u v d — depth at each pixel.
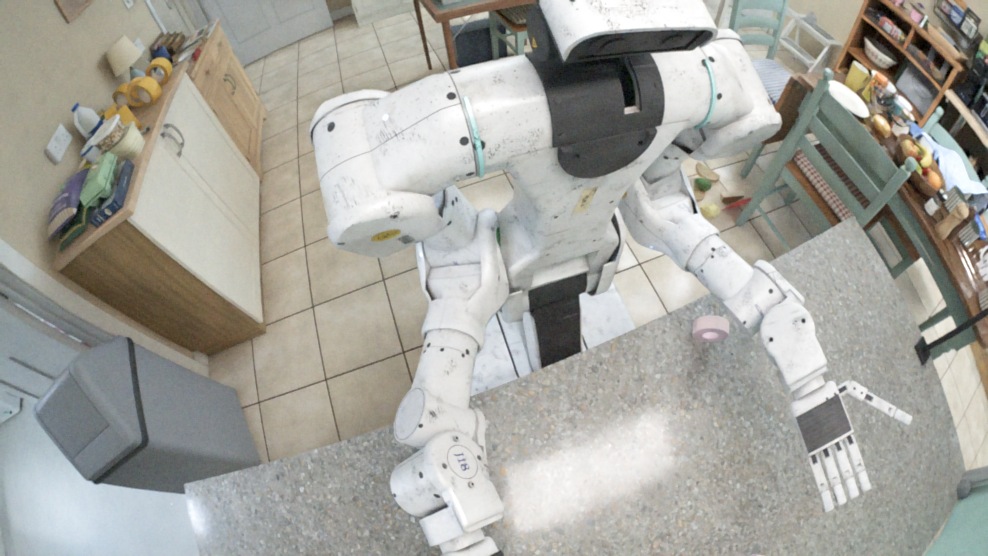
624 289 1.500
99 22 0.868
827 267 0.709
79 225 0.713
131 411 0.740
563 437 0.622
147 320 1.118
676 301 1.459
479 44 2.127
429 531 0.375
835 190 0.984
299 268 1.666
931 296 1.300
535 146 0.321
